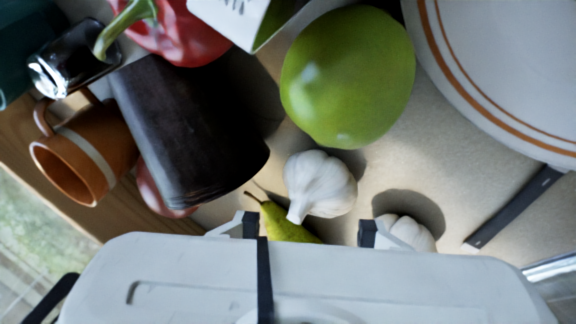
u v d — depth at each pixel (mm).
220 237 186
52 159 360
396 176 265
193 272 158
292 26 222
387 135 244
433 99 212
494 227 245
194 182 242
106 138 333
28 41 285
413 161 249
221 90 247
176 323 130
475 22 167
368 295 148
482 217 253
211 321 132
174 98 226
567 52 159
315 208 264
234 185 246
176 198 251
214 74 247
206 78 238
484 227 252
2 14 246
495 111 184
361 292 150
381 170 267
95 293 142
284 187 337
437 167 243
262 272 144
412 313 143
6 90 280
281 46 236
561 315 287
